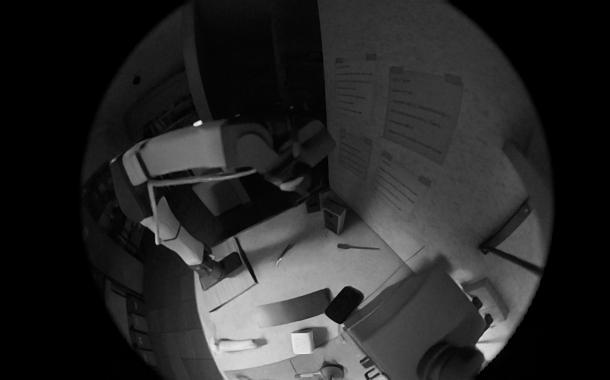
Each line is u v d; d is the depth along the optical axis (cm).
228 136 12.6
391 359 6.9
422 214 26.6
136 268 66.3
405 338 8.5
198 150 12.2
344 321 25.0
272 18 72.6
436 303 10.5
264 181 204.9
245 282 35.1
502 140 5.8
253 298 32.7
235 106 253.0
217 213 151.3
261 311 28.4
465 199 15.6
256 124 13.1
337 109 35.9
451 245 20.5
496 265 8.9
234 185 141.2
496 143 7.1
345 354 20.1
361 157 37.9
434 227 24.2
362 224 49.7
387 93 20.7
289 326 27.1
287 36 107.3
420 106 16.5
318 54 132.7
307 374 12.8
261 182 203.8
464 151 13.2
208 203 136.2
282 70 148.1
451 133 13.9
